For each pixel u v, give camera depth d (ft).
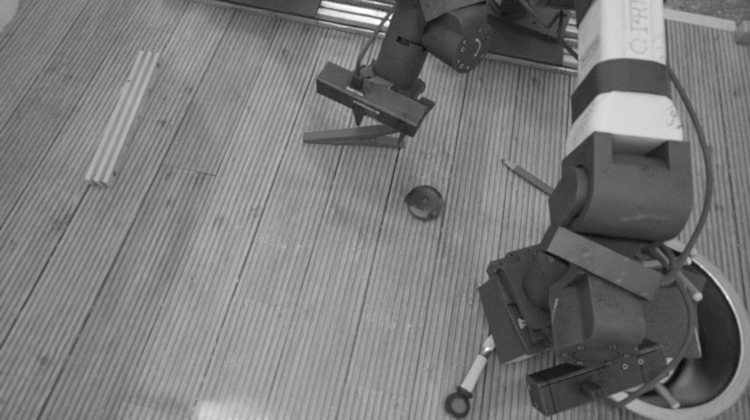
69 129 2.321
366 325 1.974
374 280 2.057
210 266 2.055
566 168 1.205
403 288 2.047
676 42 2.728
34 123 2.327
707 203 1.258
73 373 1.850
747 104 2.554
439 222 2.186
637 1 1.161
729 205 2.285
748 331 1.759
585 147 1.103
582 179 1.076
